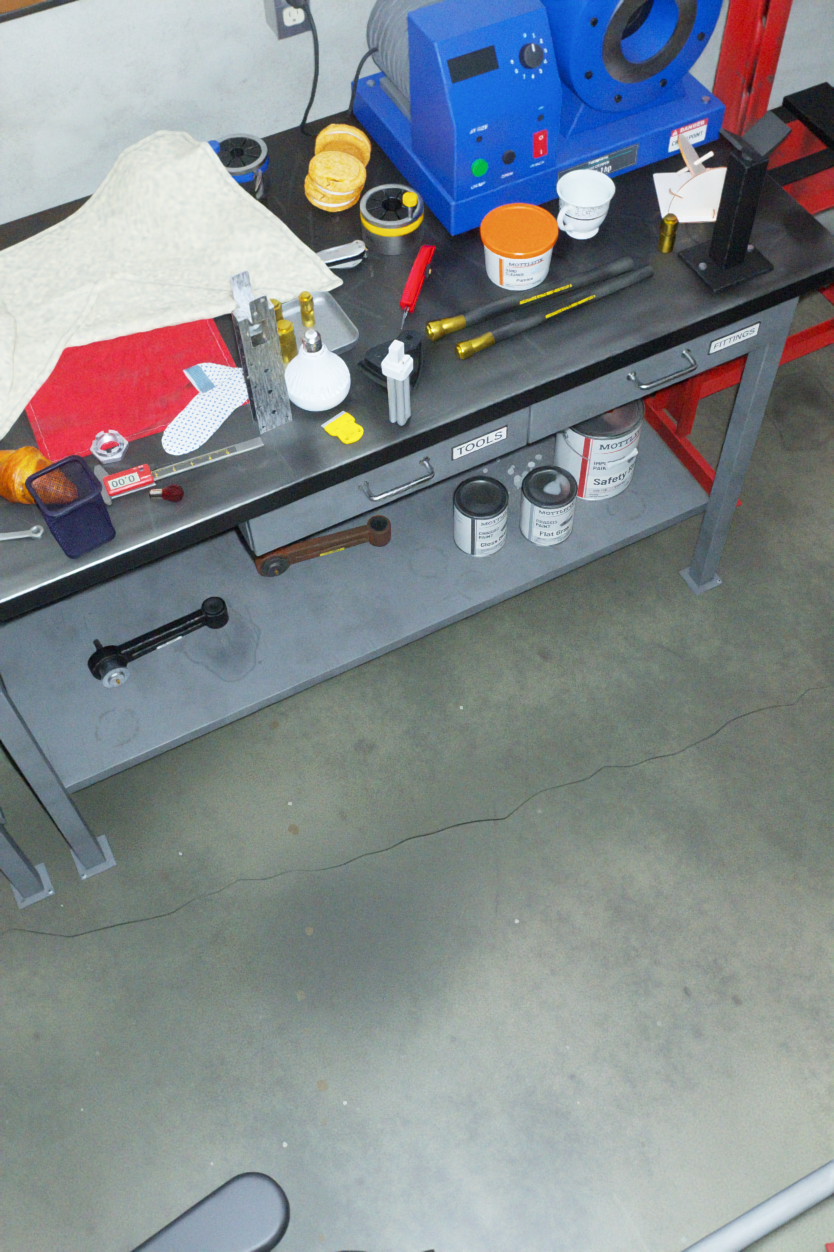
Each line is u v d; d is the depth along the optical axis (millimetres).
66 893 2307
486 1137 2052
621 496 2532
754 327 1958
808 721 2461
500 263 1824
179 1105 2094
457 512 2382
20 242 1949
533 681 2529
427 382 1764
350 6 1985
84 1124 2082
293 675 2320
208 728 2280
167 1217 1999
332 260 1890
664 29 1860
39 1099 2106
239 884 2307
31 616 2411
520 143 1834
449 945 2232
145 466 1672
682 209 1929
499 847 2333
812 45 2536
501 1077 2104
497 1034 2144
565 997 2175
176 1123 2078
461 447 1838
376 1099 2090
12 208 1977
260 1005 2183
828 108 2328
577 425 2391
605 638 2581
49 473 1571
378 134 2021
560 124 1945
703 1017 2149
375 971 2210
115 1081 2119
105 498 1654
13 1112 2095
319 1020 2165
